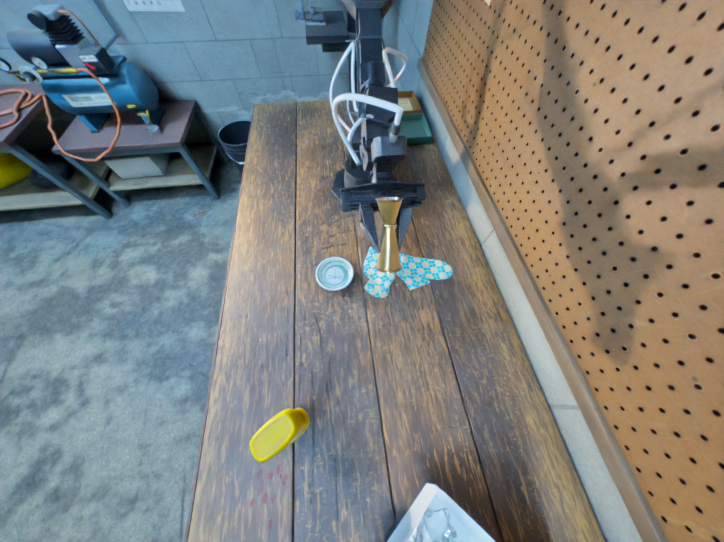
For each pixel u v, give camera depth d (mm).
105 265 1651
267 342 544
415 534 399
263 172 805
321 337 551
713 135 236
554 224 422
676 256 271
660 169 277
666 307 284
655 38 270
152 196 1955
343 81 1748
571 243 394
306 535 398
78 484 1110
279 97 1788
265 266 636
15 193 1713
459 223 712
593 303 369
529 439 464
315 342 545
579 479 442
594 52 332
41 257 1675
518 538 399
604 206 340
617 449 351
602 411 372
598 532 404
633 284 315
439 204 746
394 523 407
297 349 538
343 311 580
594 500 417
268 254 653
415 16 978
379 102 289
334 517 409
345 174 709
